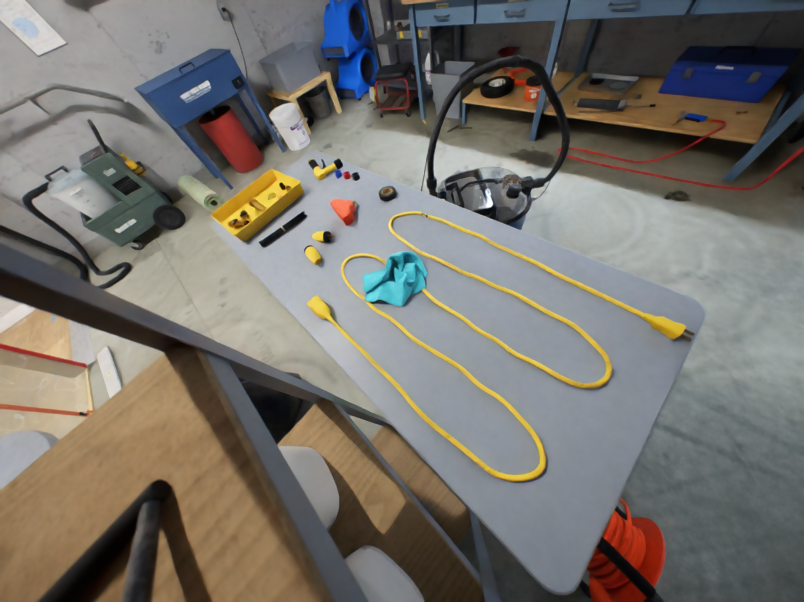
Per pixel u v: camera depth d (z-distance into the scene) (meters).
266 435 0.257
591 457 0.444
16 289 0.193
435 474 0.998
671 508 0.875
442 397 0.548
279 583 0.166
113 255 2.630
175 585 0.177
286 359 1.523
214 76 2.274
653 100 1.712
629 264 1.362
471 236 0.765
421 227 0.832
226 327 1.763
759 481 0.863
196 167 2.939
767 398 0.967
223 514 0.193
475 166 2.085
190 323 1.862
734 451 0.913
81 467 0.240
